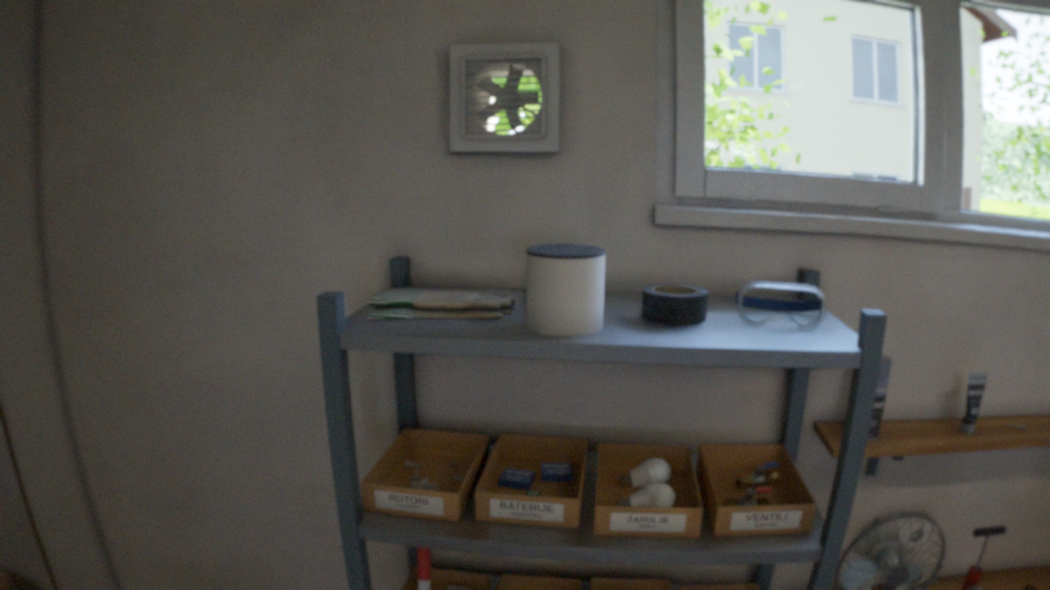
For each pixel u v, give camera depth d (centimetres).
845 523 98.5
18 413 146.5
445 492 113.6
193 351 155.1
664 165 139.3
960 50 121.8
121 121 144.3
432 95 133.0
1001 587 130.4
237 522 165.6
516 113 132.1
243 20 134.4
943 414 132.0
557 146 128.5
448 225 138.7
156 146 144.3
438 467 135.2
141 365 159.0
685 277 134.2
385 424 151.3
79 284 157.1
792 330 105.0
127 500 171.9
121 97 142.9
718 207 136.6
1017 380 127.1
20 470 145.3
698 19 129.0
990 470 132.9
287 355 151.1
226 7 134.2
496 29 128.1
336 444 107.8
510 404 145.8
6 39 131.8
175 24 136.7
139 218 149.4
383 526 112.3
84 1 138.4
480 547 109.0
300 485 159.1
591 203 133.6
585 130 130.4
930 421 130.9
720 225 128.9
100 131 145.9
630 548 105.9
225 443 159.9
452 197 137.3
